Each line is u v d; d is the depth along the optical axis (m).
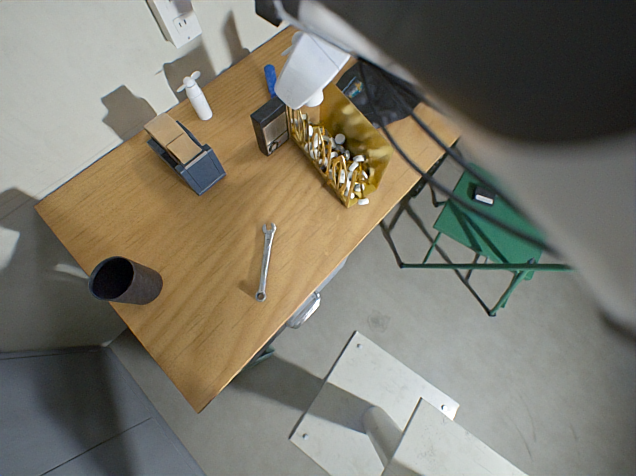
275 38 0.808
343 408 1.178
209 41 0.681
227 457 1.130
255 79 0.755
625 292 0.060
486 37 0.050
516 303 1.339
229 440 1.149
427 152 0.677
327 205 0.628
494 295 1.351
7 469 0.619
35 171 0.588
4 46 0.439
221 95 0.735
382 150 0.532
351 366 1.232
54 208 0.624
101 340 1.207
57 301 0.873
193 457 1.129
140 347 1.268
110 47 0.542
